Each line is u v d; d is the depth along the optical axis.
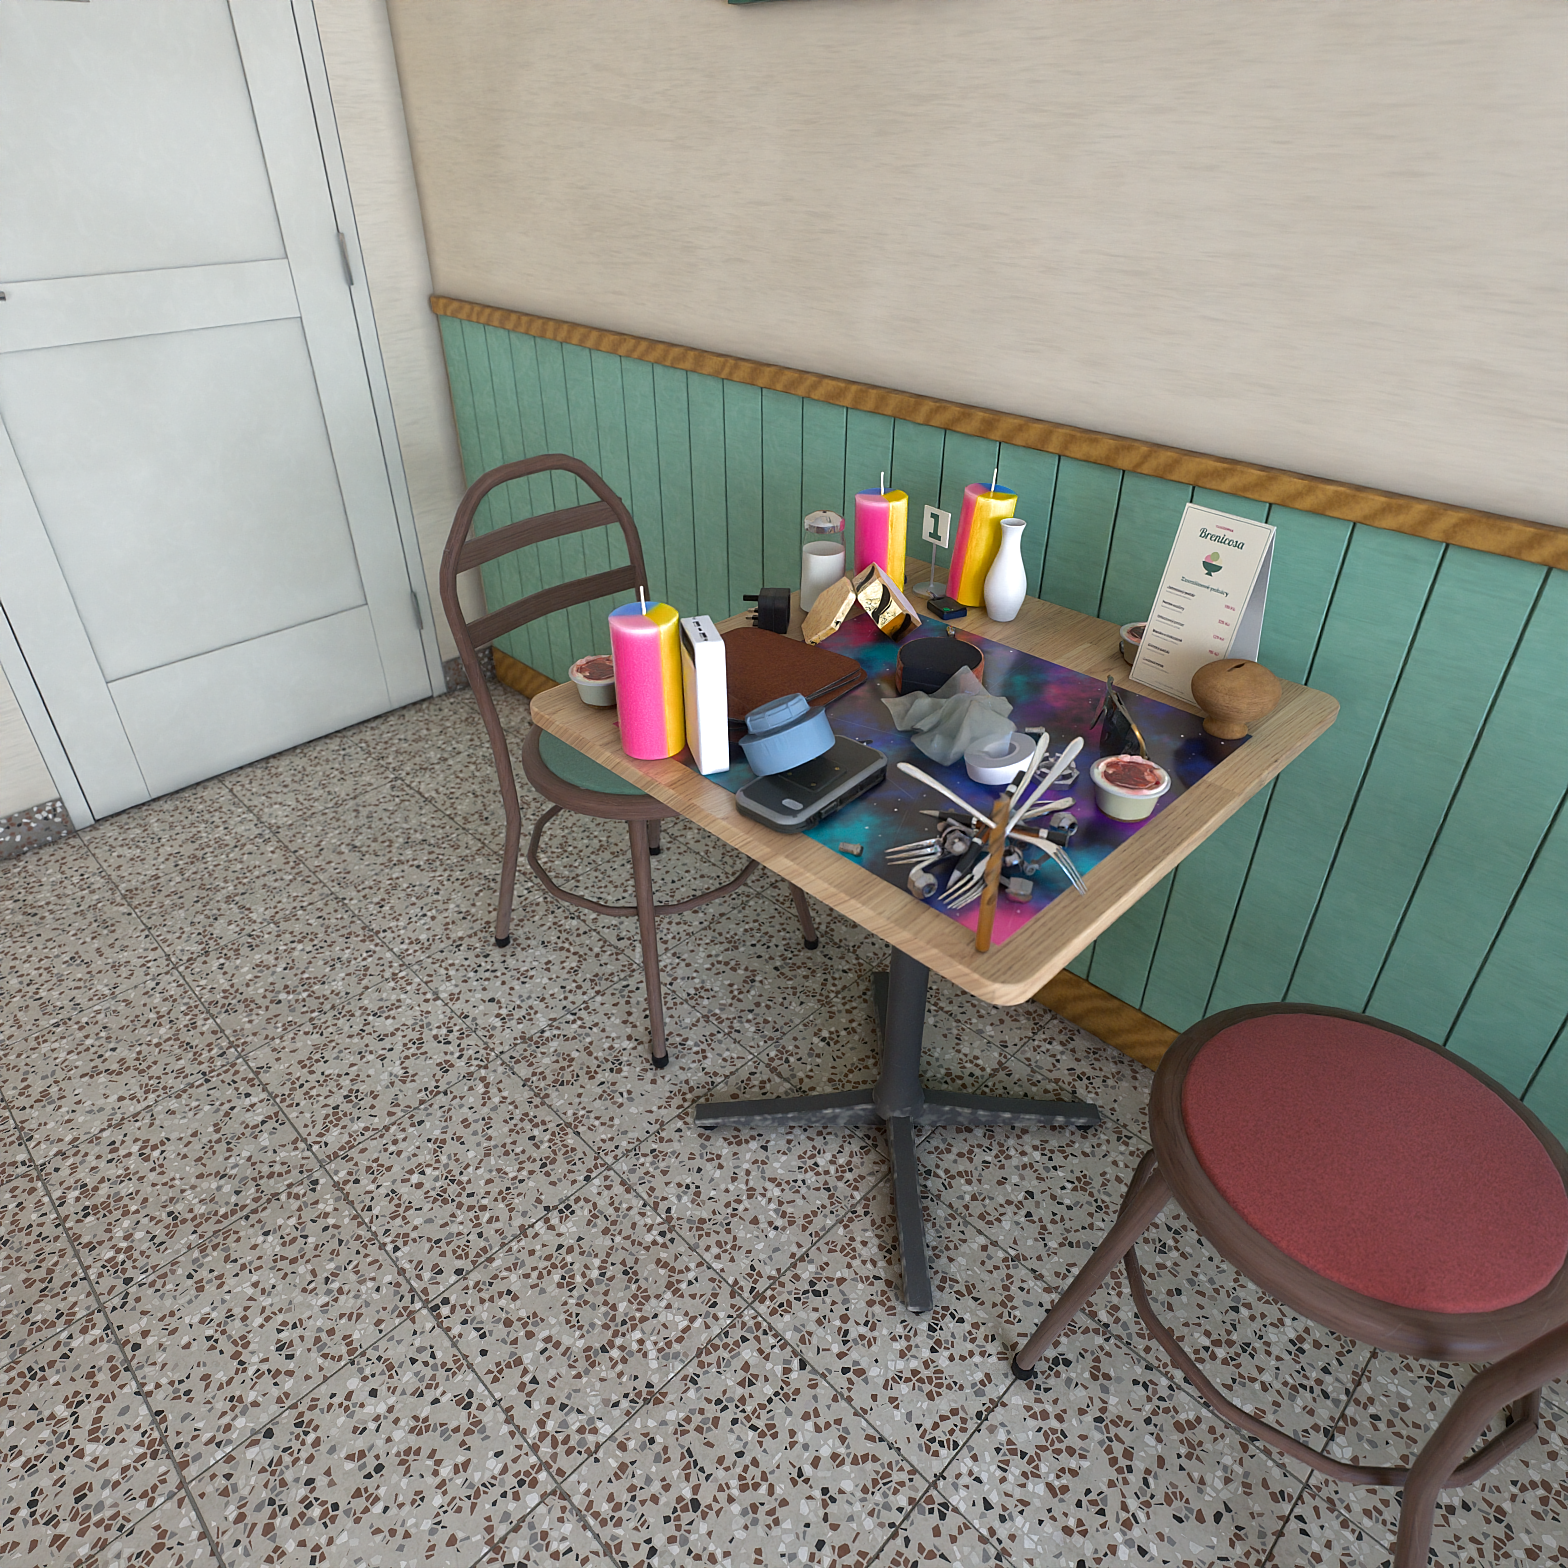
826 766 1.044
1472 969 1.261
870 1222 1.461
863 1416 1.246
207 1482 1.185
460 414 2.454
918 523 1.604
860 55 1.386
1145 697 1.208
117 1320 1.343
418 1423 1.238
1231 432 1.233
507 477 1.586
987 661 1.287
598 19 1.690
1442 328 1.048
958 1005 1.814
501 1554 1.126
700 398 1.845
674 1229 1.454
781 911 2.027
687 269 1.764
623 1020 1.785
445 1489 1.179
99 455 2.029
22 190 1.800
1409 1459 1.204
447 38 1.979
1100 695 1.212
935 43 1.307
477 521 2.595
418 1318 1.346
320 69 2.038
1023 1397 1.262
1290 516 1.209
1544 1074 1.248
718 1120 1.577
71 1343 1.319
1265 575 1.137
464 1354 1.307
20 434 1.929
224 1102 1.638
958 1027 1.771
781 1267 1.404
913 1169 1.479
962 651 1.221
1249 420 1.213
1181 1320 1.342
